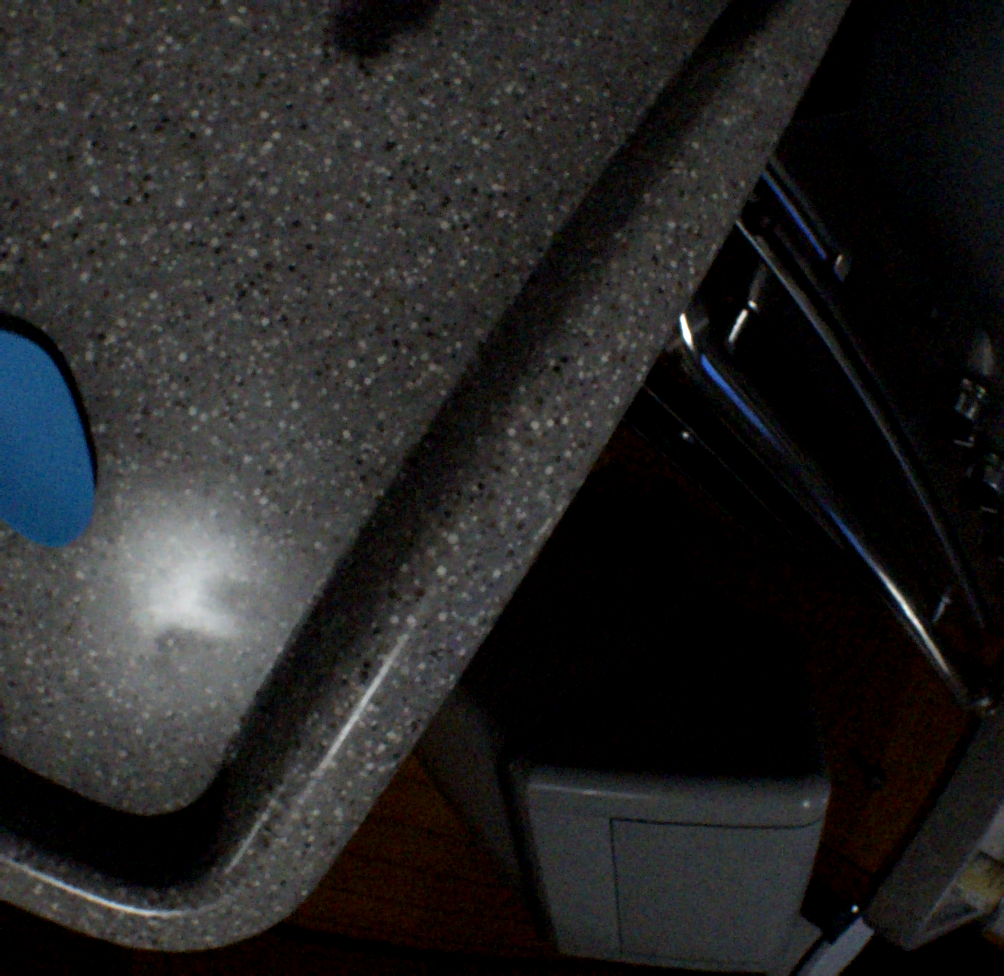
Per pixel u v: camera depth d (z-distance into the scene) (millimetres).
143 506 141
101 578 139
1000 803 559
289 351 150
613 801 526
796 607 1016
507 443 148
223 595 154
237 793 151
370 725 145
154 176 126
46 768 137
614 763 550
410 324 162
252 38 127
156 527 144
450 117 154
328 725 142
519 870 681
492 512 148
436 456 163
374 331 158
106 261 126
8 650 129
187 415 142
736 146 159
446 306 165
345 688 143
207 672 155
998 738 612
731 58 162
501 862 752
